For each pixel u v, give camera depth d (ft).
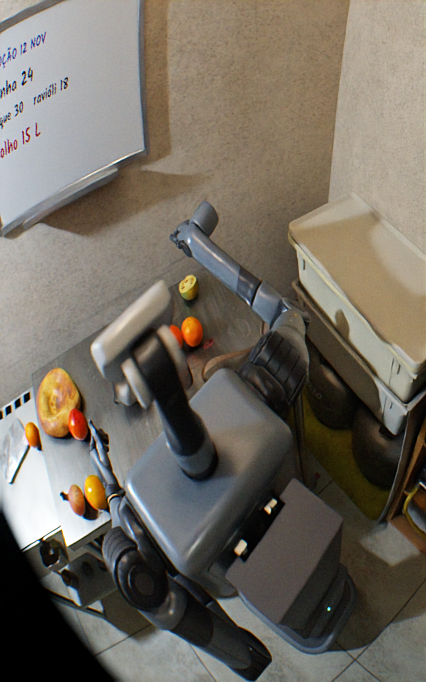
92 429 1.520
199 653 2.107
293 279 6.008
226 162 4.023
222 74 3.503
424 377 4.299
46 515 1.020
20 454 1.128
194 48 3.063
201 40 3.097
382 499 5.276
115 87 2.371
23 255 1.692
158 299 0.948
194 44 3.043
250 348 3.365
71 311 2.445
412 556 4.623
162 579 0.799
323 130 5.259
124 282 3.146
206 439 1.138
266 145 4.476
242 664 0.929
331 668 2.823
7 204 1.395
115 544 0.708
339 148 5.489
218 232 4.291
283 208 5.191
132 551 0.740
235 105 3.825
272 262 5.413
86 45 1.902
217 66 3.404
